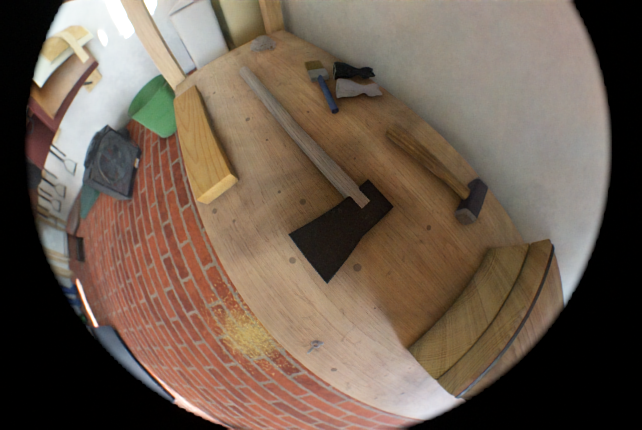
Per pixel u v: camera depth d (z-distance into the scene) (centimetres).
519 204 21.4
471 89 25.0
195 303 32.9
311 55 50.8
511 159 21.8
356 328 16.9
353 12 37.9
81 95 33.7
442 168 27.0
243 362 21.9
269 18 57.6
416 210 26.3
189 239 45.3
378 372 10.4
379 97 40.0
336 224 24.1
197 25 54.0
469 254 20.3
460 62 24.0
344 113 37.7
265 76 46.4
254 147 34.4
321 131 35.6
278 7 55.7
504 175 24.7
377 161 31.6
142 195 53.0
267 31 65.8
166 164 61.1
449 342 8.2
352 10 37.6
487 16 13.4
